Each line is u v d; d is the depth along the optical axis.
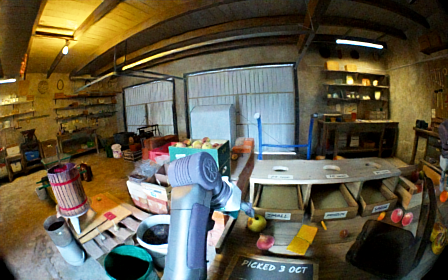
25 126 2.009
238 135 3.953
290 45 3.133
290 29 2.646
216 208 0.297
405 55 1.380
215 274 0.286
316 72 3.031
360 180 0.402
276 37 2.977
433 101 0.784
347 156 2.786
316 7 1.246
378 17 1.269
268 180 0.525
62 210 0.730
